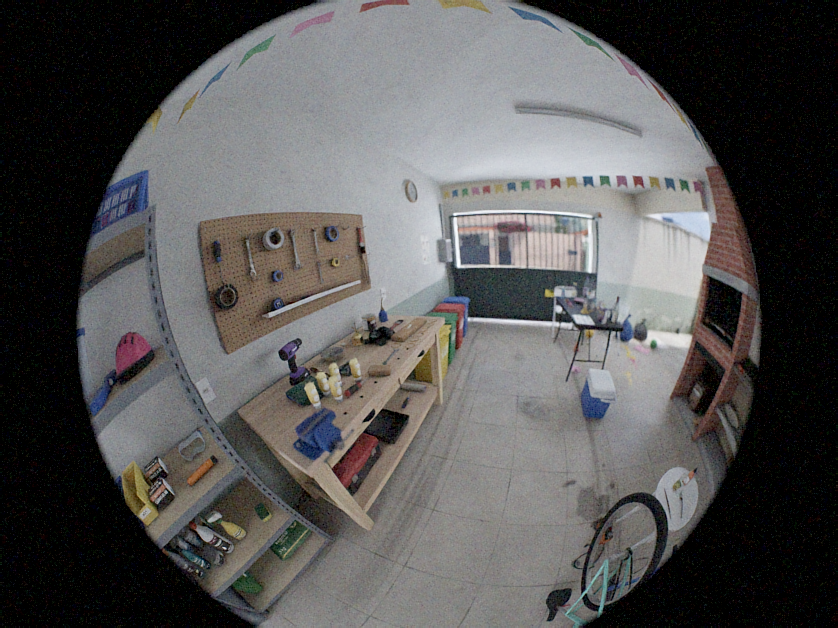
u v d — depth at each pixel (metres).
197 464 0.366
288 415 0.778
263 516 0.516
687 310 1.932
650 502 0.195
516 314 3.783
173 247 0.426
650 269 2.294
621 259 2.579
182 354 0.526
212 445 0.482
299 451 0.588
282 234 0.934
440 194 3.493
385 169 1.853
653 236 2.023
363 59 0.428
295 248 1.066
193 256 0.540
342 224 1.426
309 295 1.163
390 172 1.946
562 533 0.642
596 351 2.477
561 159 1.728
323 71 0.447
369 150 1.561
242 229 0.746
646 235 2.112
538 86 0.571
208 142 0.361
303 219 1.099
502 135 1.453
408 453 1.530
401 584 0.532
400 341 1.408
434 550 0.758
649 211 1.644
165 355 0.304
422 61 0.501
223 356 0.741
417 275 2.784
